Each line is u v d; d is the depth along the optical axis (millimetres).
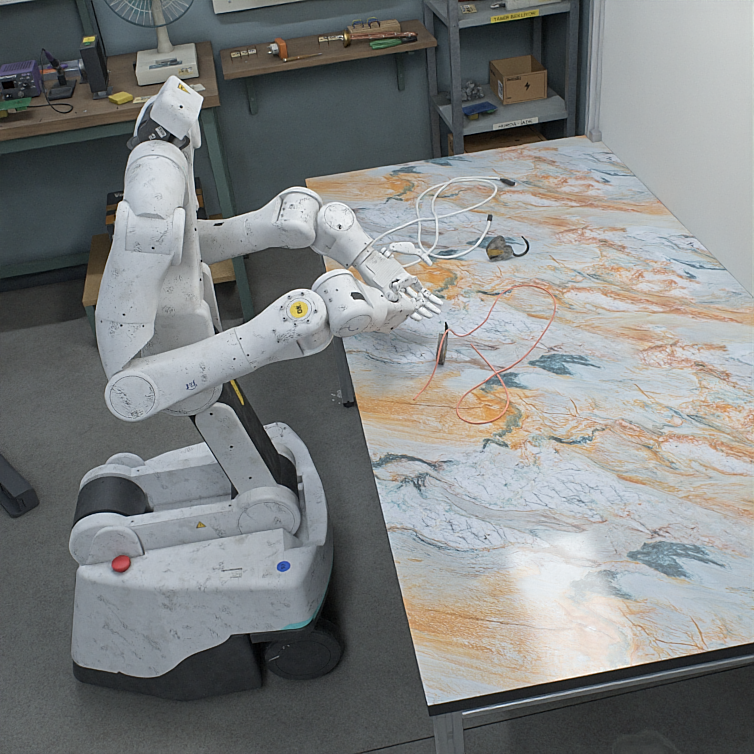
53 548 2569
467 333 1836
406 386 1715
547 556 1347
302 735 2021
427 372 1744
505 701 1188
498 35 3568
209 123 2950
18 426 3049
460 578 1330
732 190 1847
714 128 1878
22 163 3521
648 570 1307
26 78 2994
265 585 1907
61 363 3332
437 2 3304
